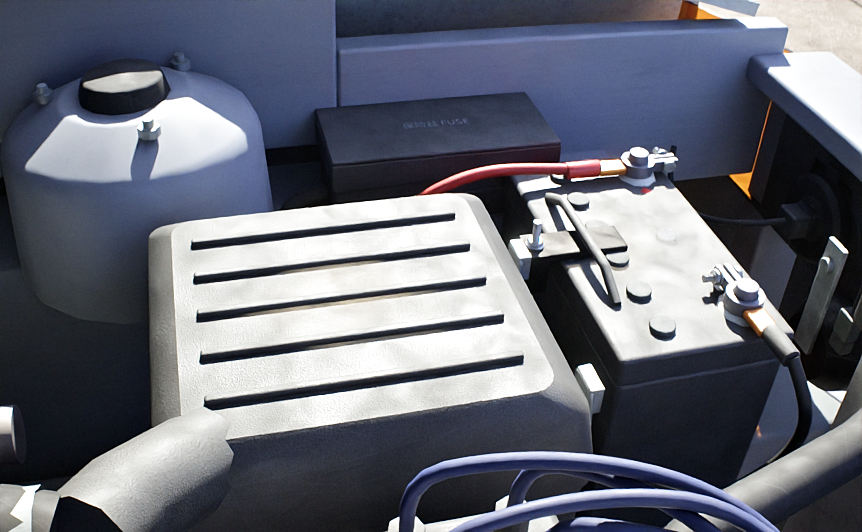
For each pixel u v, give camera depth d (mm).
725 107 903
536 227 638
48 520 362
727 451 662
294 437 453
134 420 835
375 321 522
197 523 436
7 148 642
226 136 657
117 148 620
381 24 921
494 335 516
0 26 676
